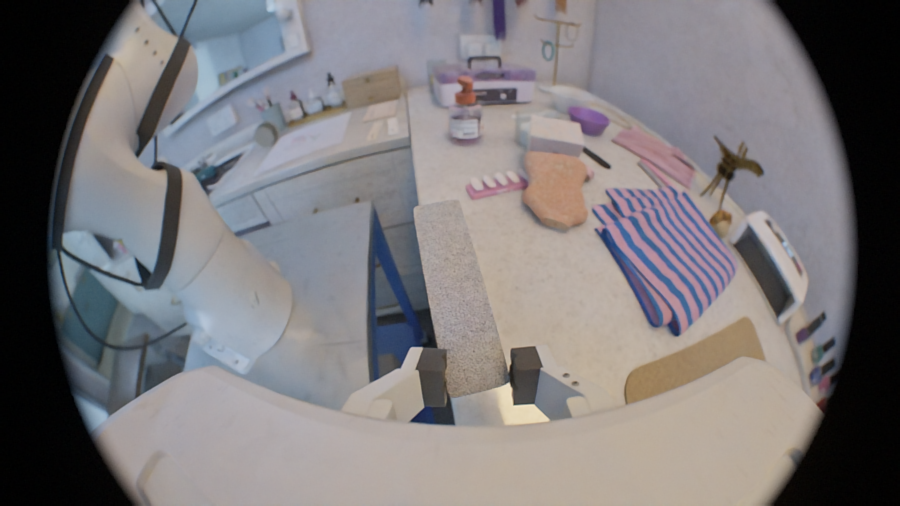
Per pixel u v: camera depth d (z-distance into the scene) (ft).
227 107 1.821
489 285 0.724
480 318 0.321
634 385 0.468
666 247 0.688
